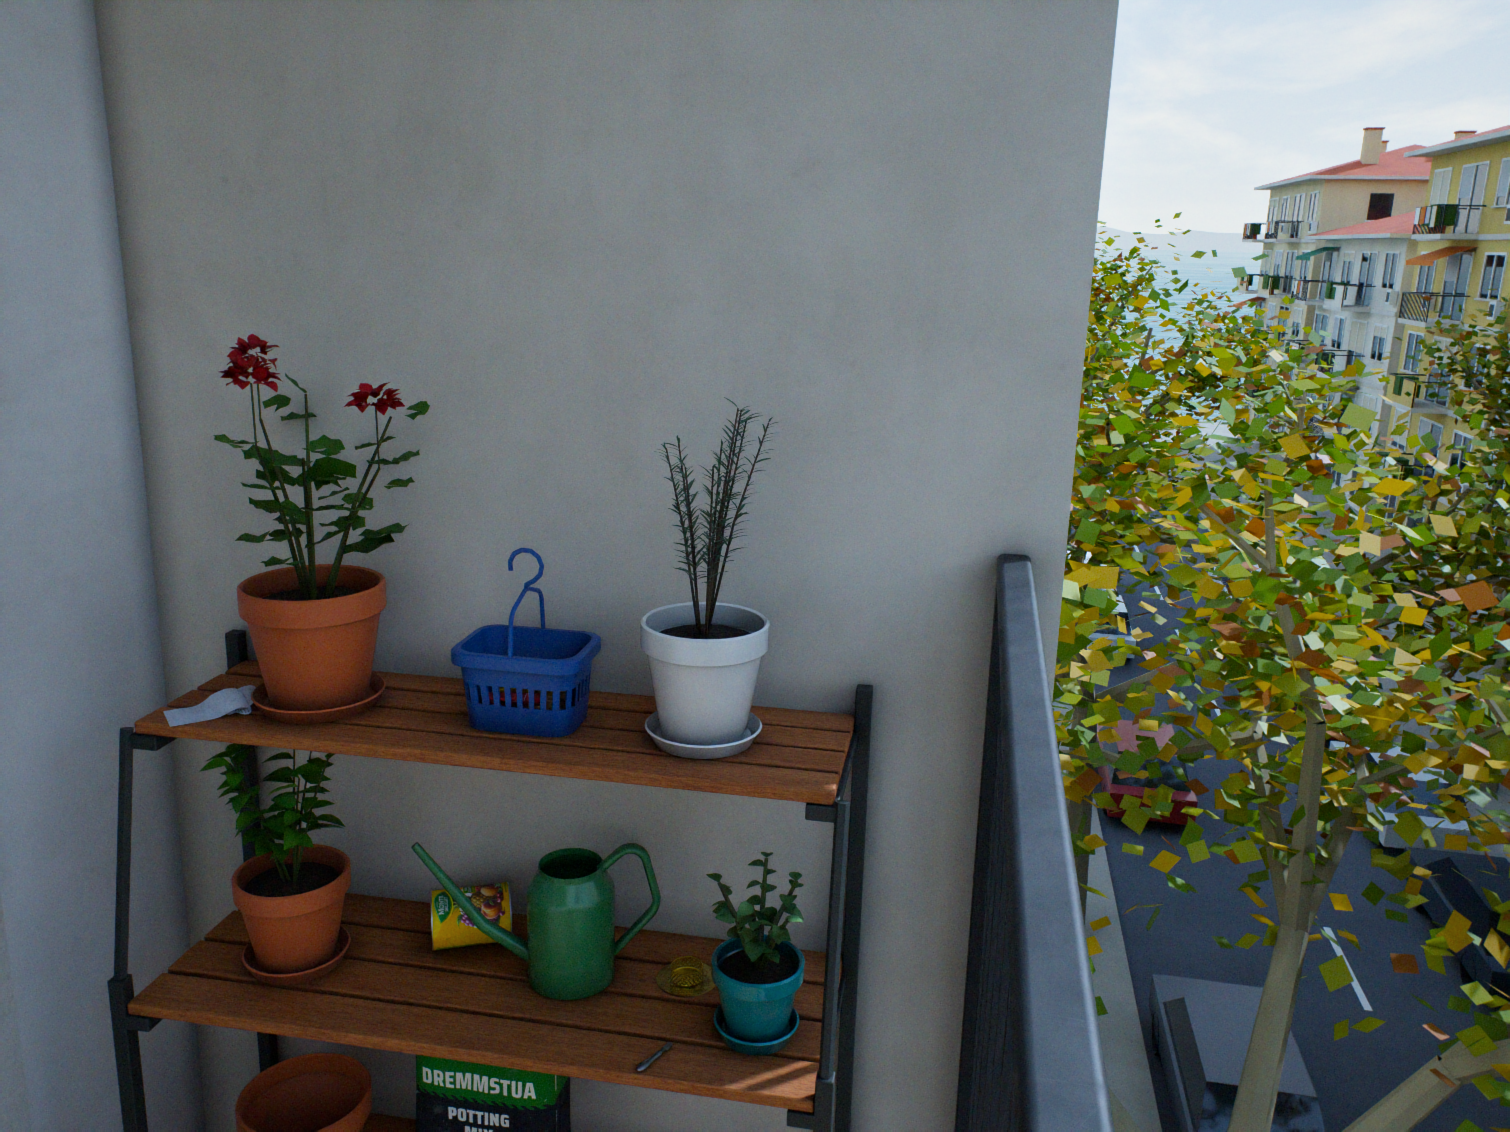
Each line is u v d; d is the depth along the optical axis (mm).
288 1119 1711
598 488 1547
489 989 1529
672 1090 1376
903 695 1539
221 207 1548
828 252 1425
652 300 1476
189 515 1663
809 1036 1455
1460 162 43712
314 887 1542
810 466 1490
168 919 1783
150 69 1521
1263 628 10499
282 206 1533
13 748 1468
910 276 1414
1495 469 17593
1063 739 10280
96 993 1644
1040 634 1170
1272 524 10274
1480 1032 9035
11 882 1481
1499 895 20799
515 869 1704
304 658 1443
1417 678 10139
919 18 1347
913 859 1591
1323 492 10434
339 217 1523
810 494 1498
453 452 1571
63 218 1487
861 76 1372
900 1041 1659
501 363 1530
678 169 1433
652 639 1372
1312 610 12418
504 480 1567
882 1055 1669
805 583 1527
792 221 1424
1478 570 17359
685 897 1666
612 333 1495
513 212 1481
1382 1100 9535
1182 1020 17471
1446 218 41885
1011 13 1329
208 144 1531
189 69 1512
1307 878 10575
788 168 1410
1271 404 10970
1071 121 1344
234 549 1663
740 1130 1740
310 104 1495
